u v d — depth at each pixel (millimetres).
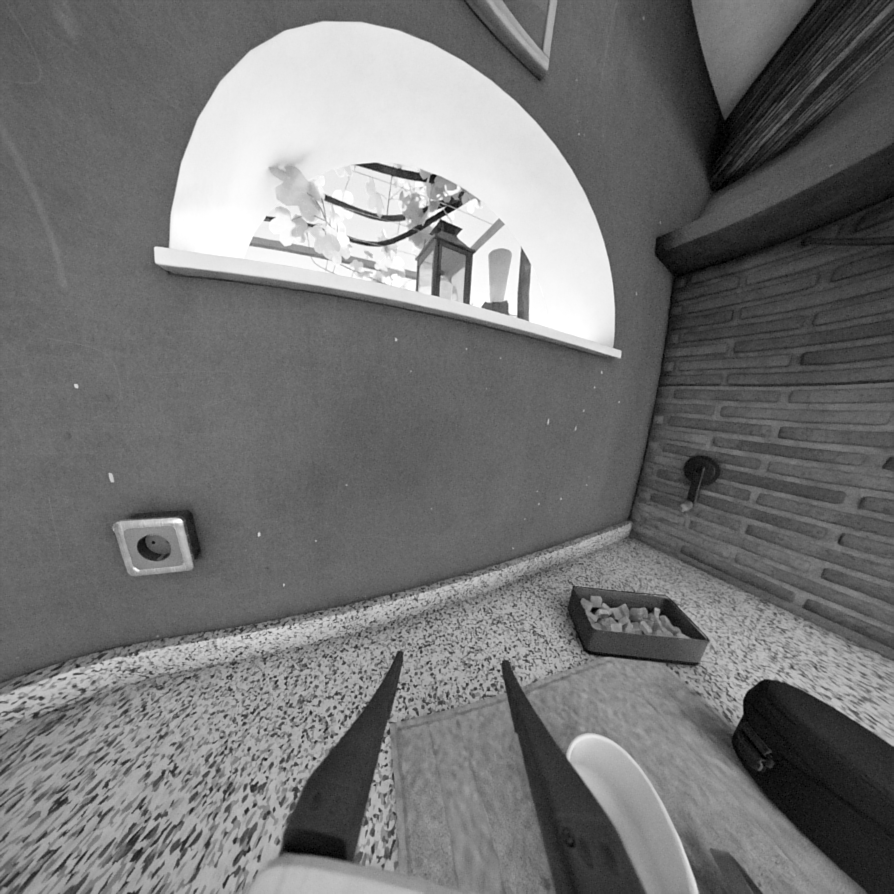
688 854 189
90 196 197
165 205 220
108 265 211
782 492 466
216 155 252
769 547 482
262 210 392
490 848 183
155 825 188
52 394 212
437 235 401
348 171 730
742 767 235
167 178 215
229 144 258
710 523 593
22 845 189
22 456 212
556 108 383
